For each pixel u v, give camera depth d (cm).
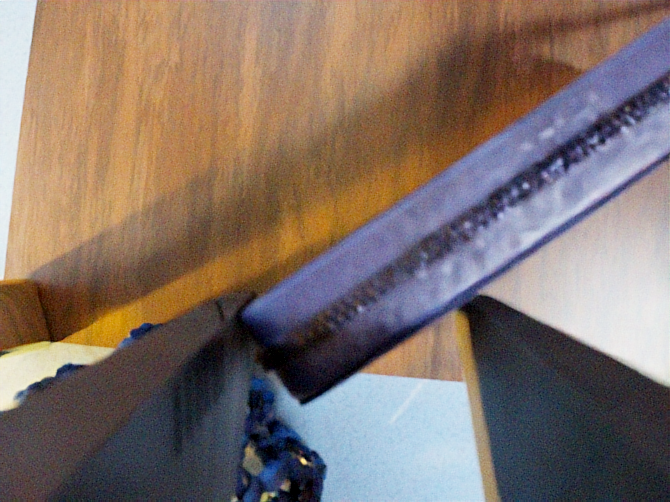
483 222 7.8
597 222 15.9
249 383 10.0
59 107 17.6
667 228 15.7
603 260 15.8
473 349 9.5
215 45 17.2
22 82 17.9
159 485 5.1
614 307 15.7
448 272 8.0
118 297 17.1
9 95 17.9
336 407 16.4
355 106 16.7
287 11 17.1
